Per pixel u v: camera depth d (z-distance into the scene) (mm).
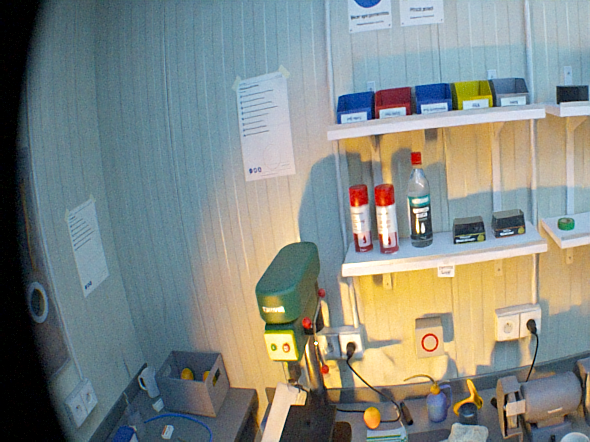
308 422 1112
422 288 1465
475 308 1498
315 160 1353
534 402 1197
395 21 1298
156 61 1222
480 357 1538
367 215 1287
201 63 1250
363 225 1280
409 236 1409
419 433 1347
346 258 1269
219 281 1395
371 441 1302
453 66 1341
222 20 1233
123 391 1198
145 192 1303
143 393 1309
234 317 1426
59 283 892
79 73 1065
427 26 1310
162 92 1247
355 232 1286
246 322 1433
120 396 1163
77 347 942
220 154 1315
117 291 1302
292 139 1333
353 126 1130
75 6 980
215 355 1428
